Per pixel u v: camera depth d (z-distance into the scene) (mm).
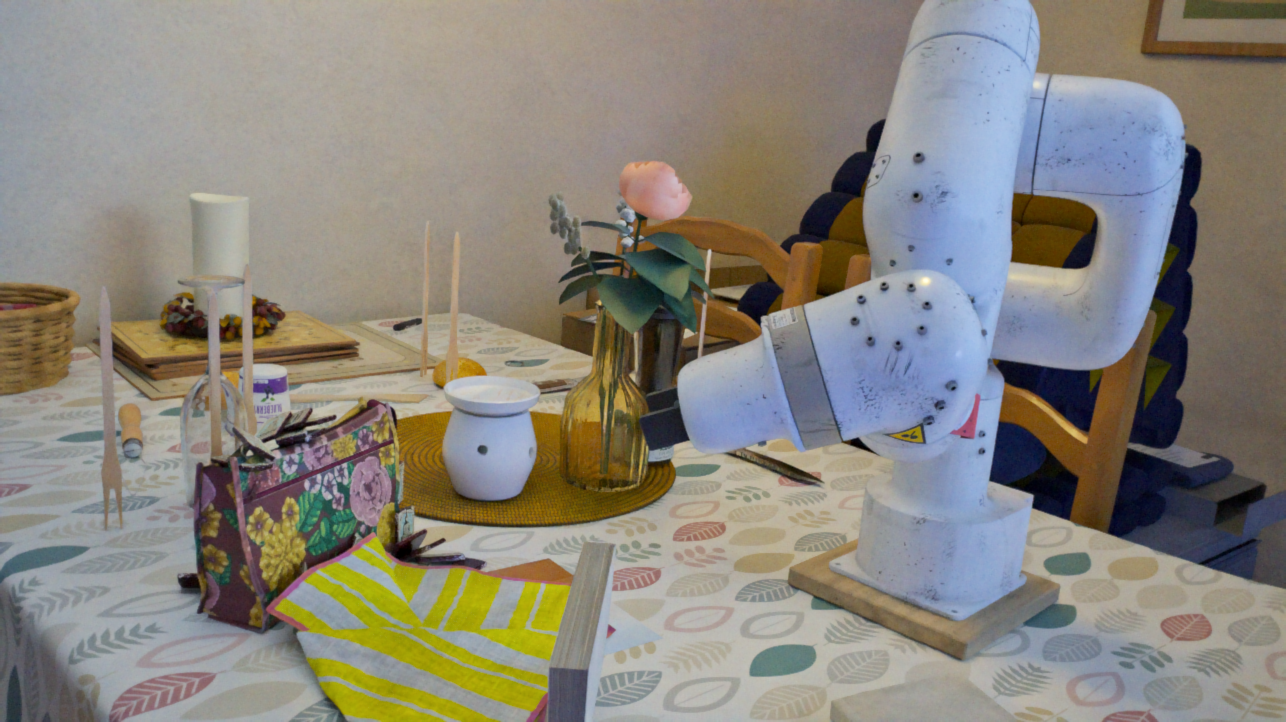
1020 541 961
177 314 1539
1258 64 2175
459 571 940
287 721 720
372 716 714
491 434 1079
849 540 1093
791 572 977
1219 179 2252
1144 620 966
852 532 1114
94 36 1552
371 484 954
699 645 863
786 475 1267
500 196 2043
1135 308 807
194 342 1511
